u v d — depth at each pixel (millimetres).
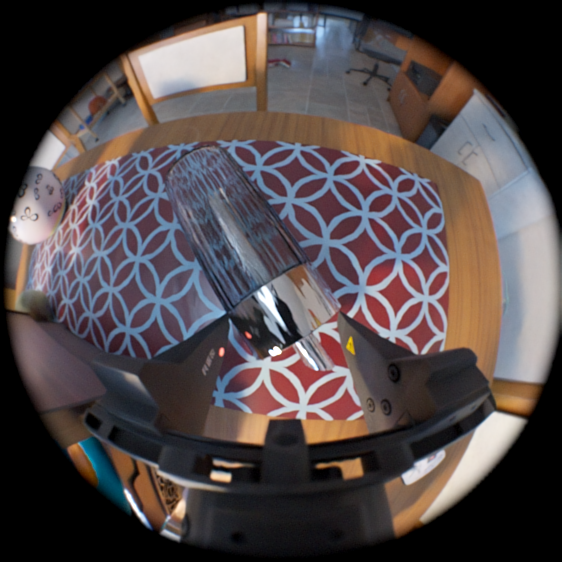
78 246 166
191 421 69
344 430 142
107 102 1002
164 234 166
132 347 150
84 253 164
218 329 104
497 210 497
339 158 181
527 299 450
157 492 74
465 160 558
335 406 145
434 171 185
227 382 148
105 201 175
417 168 184
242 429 142
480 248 170
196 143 185
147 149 188
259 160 179
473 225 175
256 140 184
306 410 145
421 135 889
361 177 177
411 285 161
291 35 1326
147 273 161
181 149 184
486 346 151
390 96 1099
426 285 161
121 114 1228
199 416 77
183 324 155
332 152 182
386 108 1174
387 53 812
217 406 145
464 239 171
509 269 600
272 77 1230
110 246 164
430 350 152
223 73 316
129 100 1289
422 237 168
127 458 65
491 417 141
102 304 155
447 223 173
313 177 176
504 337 580
